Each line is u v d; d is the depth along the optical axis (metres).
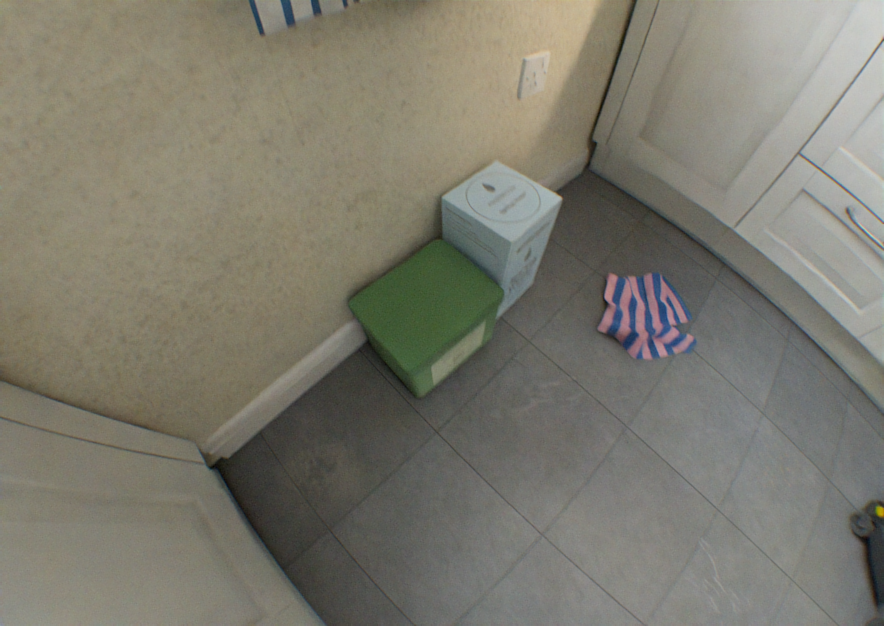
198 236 0.337
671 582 0.526
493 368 0.758
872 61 0.293
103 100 0.179
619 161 0.989
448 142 0.549
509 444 0.679
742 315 0.818
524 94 0.579
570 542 0.582
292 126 0.336
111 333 0.311
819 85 0.402
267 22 0.204
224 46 0.224
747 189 0.675
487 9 0.386
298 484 0.637
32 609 0.112
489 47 0.446
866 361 0.647
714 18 0.475
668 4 0.520
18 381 0.232
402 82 0.396
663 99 0.699
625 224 0.972
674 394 0.718
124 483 0.301
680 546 0.559
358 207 0.508
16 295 0.198
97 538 0.214
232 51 0.233
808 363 0.740
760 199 0.661
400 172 0.520
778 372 0.732
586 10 0.514
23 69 0.116
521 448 0.674
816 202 0.552
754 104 0.537
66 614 0.134
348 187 0.465
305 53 0.284
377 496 0.630
